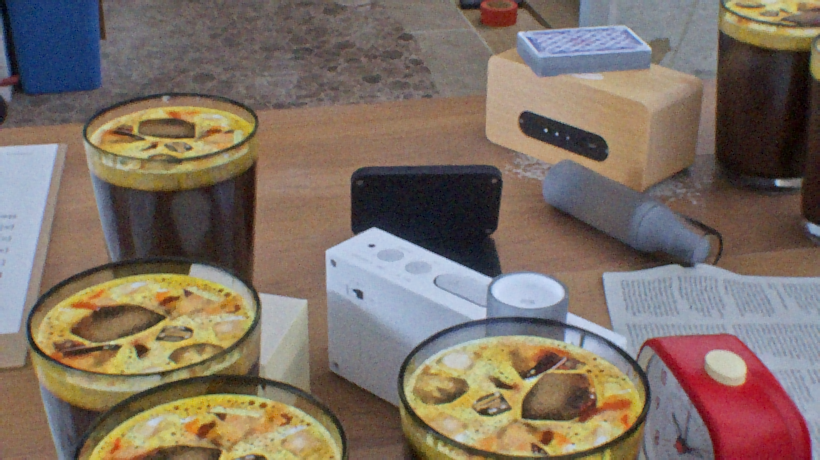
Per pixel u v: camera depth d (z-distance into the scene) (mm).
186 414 488
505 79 994
